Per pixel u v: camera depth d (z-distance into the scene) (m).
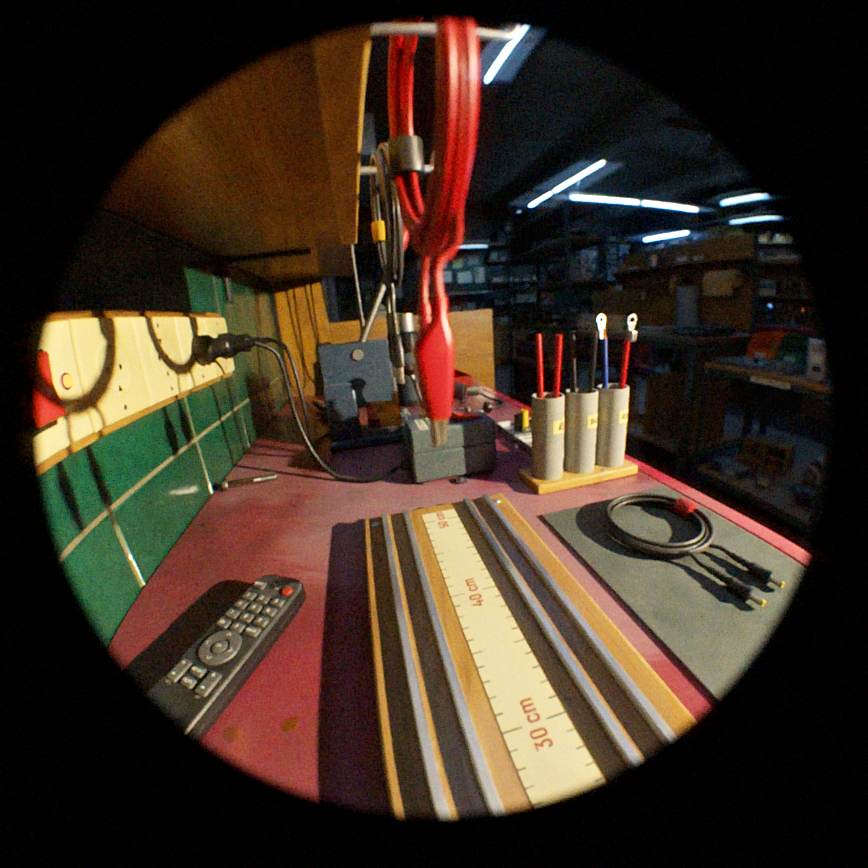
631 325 0.372
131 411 0.272
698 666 0.179
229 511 0.424
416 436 0.433
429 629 0.221
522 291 3.585
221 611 0.262
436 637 0.209
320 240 0.574
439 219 0.102
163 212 0.328
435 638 0.213
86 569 0.220
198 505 0.432
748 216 4.372
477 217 6.642
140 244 0.350
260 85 0.165
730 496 1.781
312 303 1.044
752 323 1.821
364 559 0.320
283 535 0.367
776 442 1.680
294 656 0.222
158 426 0.366
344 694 0.194
